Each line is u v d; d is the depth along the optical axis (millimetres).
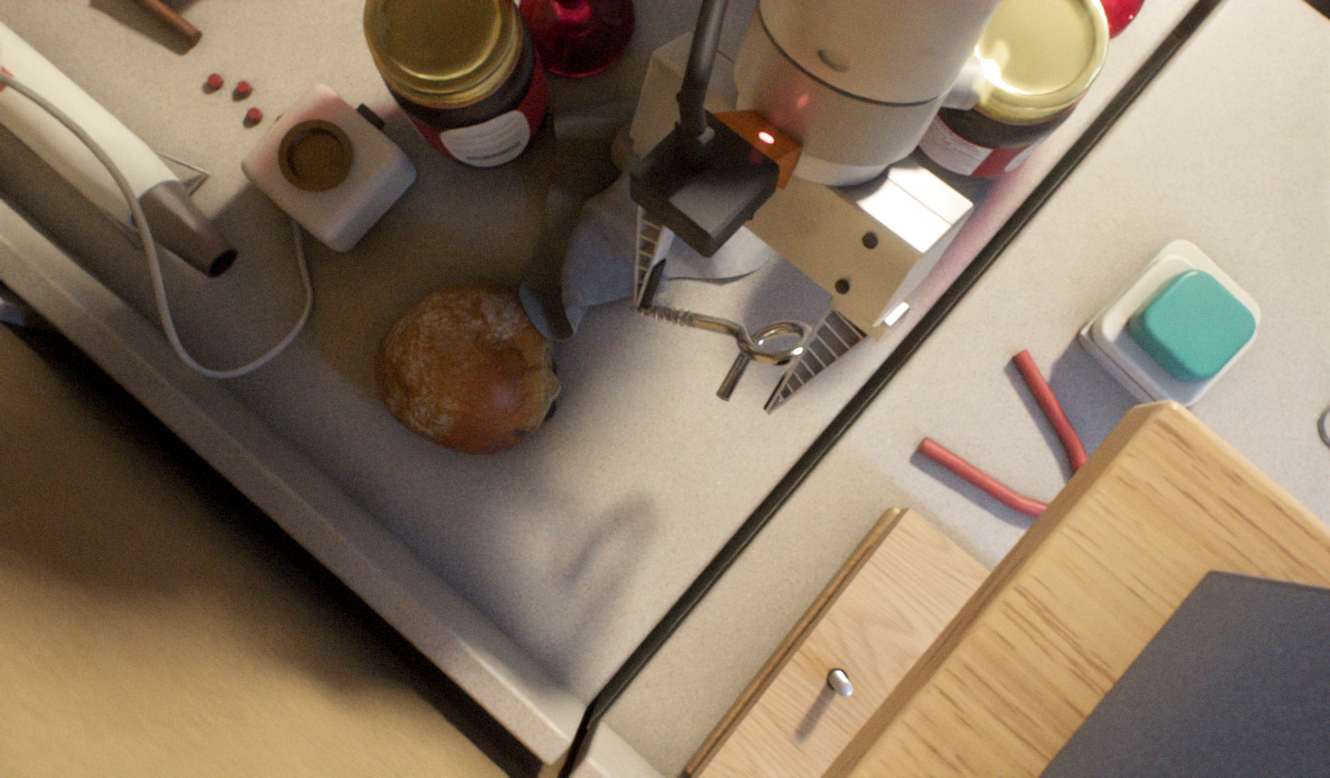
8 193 612
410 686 523
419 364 543
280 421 600
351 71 618
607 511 595
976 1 311
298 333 604
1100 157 612
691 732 584
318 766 384
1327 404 599
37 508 395
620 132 569
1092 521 207
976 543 593
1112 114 673
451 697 553
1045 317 604
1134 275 595
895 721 205
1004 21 487
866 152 355
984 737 203
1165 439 208
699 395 601
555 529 594
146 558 427
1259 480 207
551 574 592
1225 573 199
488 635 556
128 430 540
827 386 601
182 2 622
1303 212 609
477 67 485
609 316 605
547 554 593
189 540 475
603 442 598
